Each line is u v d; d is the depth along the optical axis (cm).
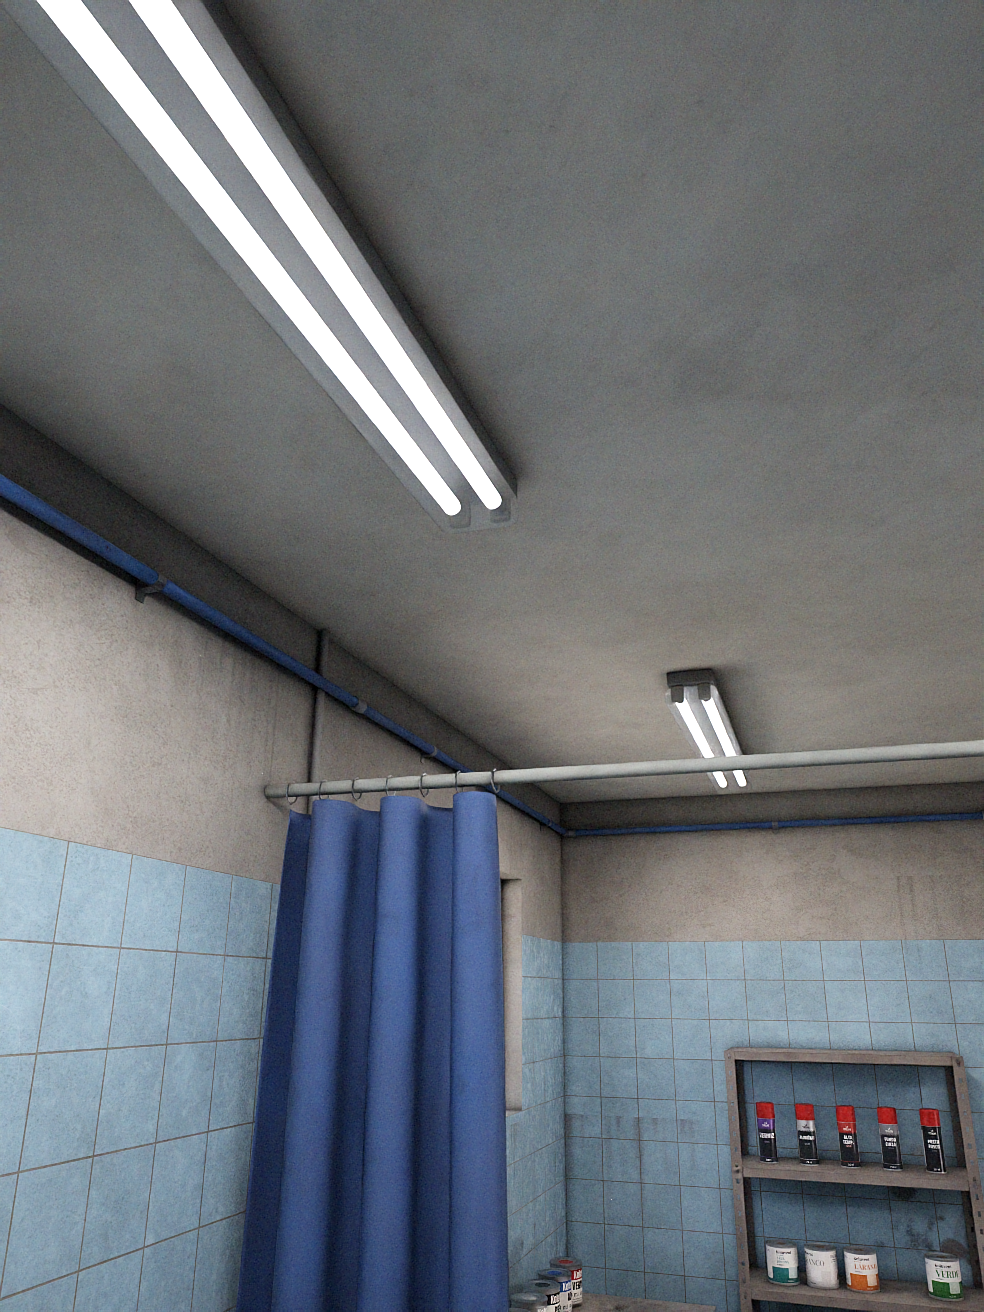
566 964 413.4
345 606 217.2
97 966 151.0
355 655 248.7
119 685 162.2
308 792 198.7
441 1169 175.2
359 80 92.1
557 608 217.2
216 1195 173.6
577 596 210.6
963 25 86.3
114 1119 151.3
